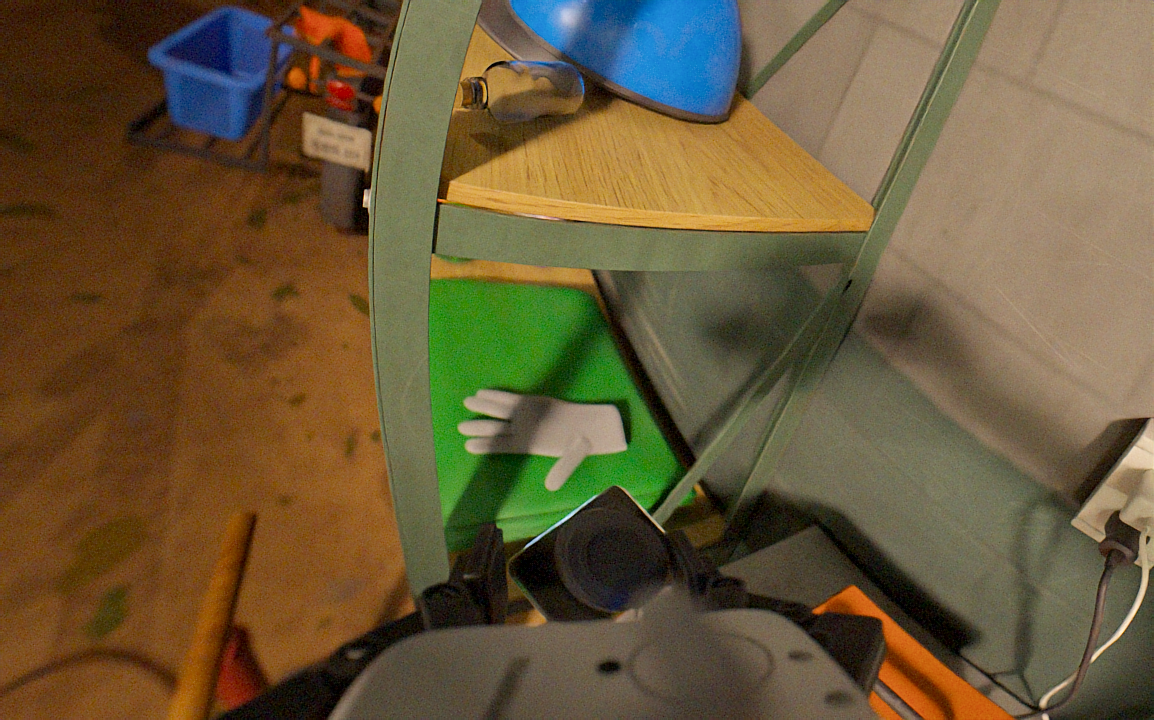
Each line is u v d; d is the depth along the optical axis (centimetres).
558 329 53.2
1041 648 21.7
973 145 43.7
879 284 44.3
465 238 16.4
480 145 20.0
